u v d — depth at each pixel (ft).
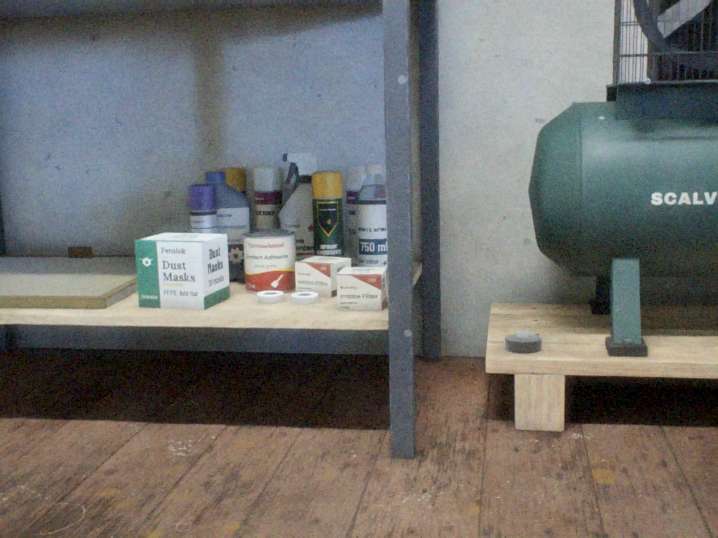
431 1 6.680
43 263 7.030
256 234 6.070
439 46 6.887
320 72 7.064
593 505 4.566
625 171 5.445
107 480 5.019
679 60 5.243
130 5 6.667
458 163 7.018
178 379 6.850
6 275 6.549
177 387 6.654
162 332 7.659
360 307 5.447
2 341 7.730
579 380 6.596
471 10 6.804
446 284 7.199
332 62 7.036
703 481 4.823
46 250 7.696
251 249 5.973
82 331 7.775
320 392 6.463
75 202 7.579
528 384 5.558
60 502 4.753
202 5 6.771
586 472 4.971
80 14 7.212
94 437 5.679
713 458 5.124
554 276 7.052
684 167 5.392
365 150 7.115
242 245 6.443
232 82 7.189
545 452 5.264
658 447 5.301
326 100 7.095
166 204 7.454
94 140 7.457
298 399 6.321
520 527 4.348
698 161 5.386
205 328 7.591
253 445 5.484
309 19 7.007
